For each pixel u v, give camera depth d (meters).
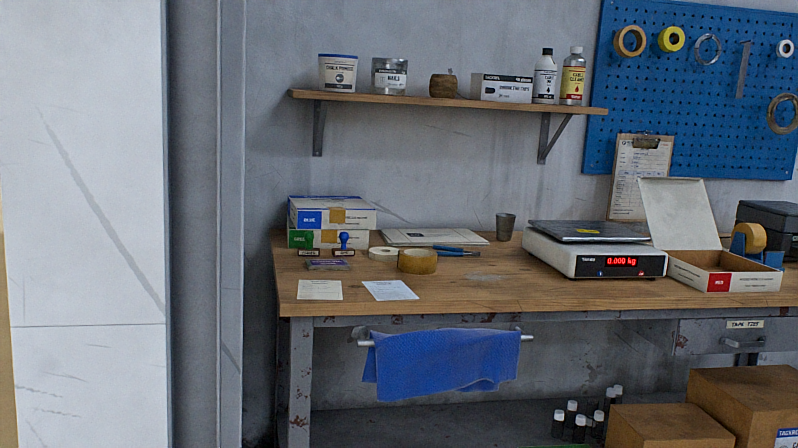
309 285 1.603
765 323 1.830
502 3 2.186
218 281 1.074
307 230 1.935
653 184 2.056
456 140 2.256
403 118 2.198
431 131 2.229
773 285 1.798
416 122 2.211
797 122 2.434
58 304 1.026
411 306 1.539
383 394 1.489
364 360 2.363
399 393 1.489
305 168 2.162
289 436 1.576
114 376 1.070
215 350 1.149
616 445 2.108
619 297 1.666
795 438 2.033
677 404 2.183
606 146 2.365
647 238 1.880
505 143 2.298
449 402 2.479
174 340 1.129
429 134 2.230
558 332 2.517
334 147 2.168
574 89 2.134
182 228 1.090
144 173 1.011
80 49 0.954
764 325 1.831
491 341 1.507
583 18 2.260
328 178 2.187
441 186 2.281
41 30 0.937
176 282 1.108
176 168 1.067
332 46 2.095
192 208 1.086
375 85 1.993
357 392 2.385
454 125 2.243
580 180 2.395
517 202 2.358
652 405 2.165
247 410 2.306
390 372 1.474
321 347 2.315
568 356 2.551
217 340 1.096
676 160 2.442
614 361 2.604
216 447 1.190
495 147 2.293
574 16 2.251
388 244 2.052
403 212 2.271
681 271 1.844
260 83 2.071
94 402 1.073
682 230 2.014
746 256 2.109
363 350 2.353
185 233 1.093
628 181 2.357
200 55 1.037
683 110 2.402
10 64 0.938
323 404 2.365
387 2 2.103
